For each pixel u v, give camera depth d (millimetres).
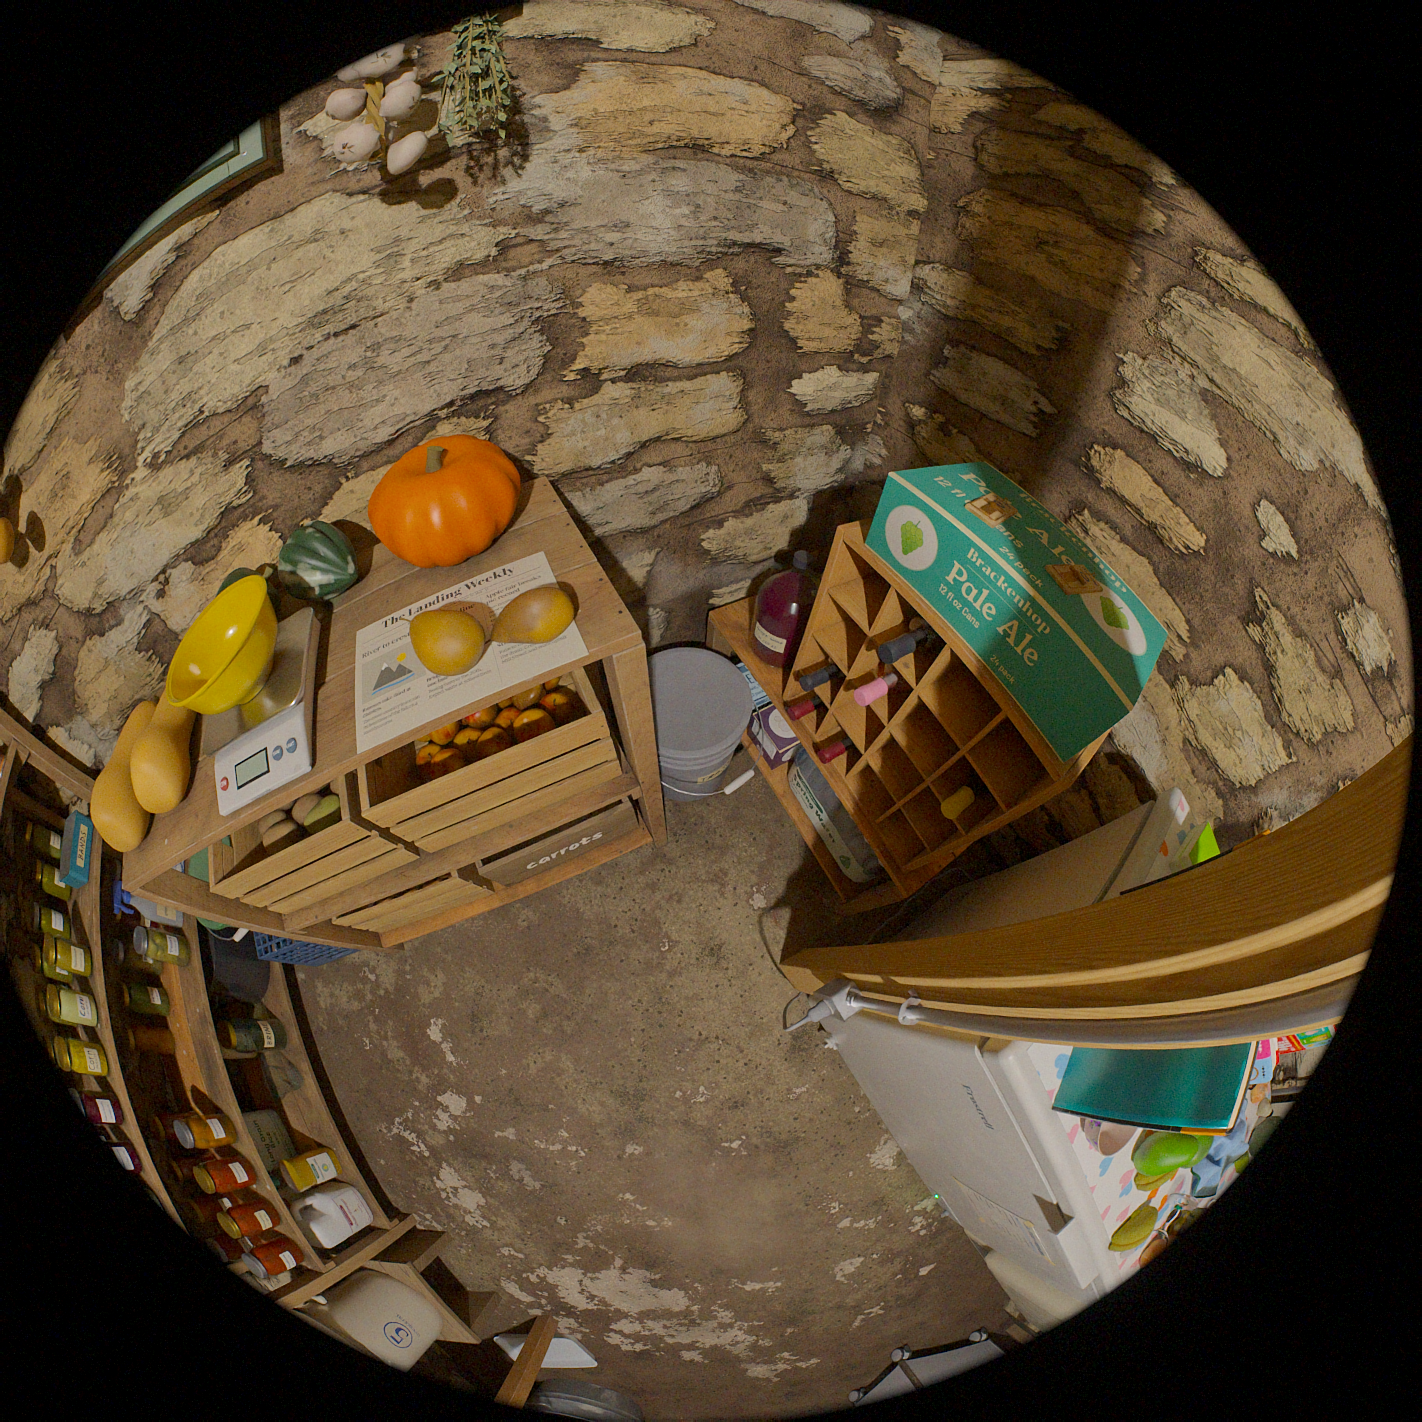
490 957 1035
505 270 360
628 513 829
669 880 1179
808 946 1072
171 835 288
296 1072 618
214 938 610
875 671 743
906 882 773
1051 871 612
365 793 529
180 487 283
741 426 783
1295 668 191
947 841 658
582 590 483
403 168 120
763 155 282
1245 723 313
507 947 1055
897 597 574
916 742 668
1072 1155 158
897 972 439
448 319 375
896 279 540
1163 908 140
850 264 505
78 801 334
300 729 354
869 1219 554
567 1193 643
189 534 343
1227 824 363
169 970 438
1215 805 390
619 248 383
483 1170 653
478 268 340
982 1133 310
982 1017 257
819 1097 827
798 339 628
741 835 1249
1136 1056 154
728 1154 739
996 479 496
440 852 701
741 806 1297
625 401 620
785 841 1238
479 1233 499
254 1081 540
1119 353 299
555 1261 473
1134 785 603
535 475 678
